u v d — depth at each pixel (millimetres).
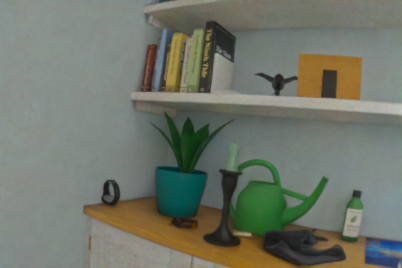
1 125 667
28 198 743
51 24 761
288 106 769
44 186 787
